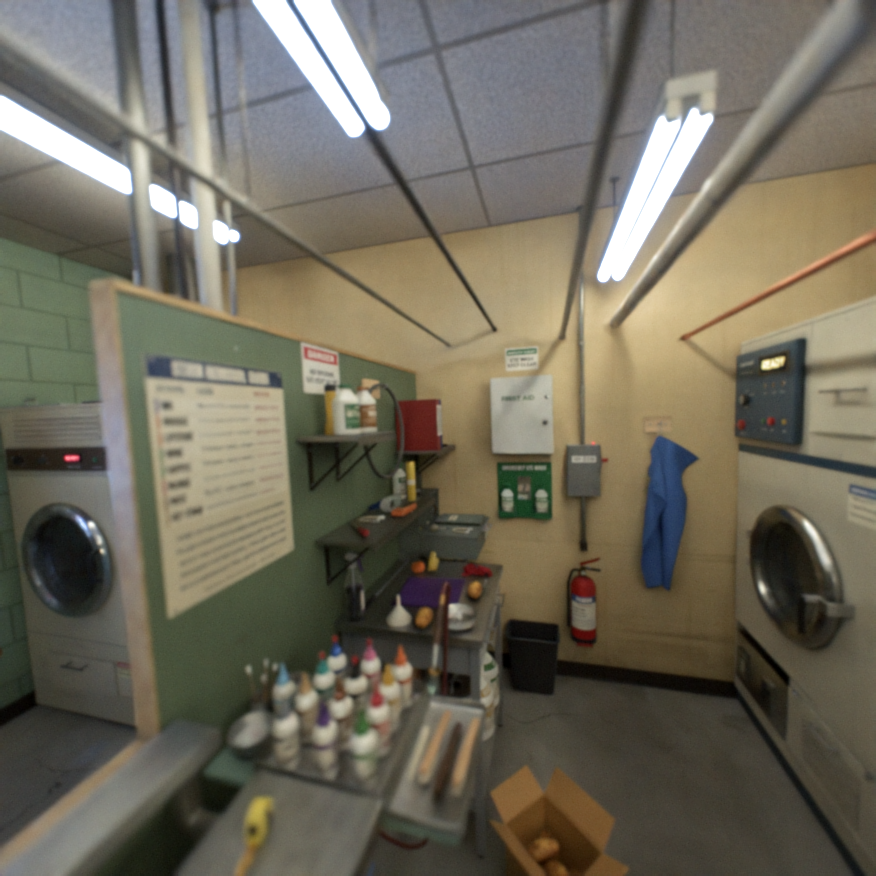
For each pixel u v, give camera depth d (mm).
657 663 2334
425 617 1473
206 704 969
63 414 2094
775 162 1838
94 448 2039
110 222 2151
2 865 620
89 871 589
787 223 1983
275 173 1779
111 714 2202
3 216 2052
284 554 1260
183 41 964
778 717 1789
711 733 2004
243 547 1091
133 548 814
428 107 1432
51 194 1875
